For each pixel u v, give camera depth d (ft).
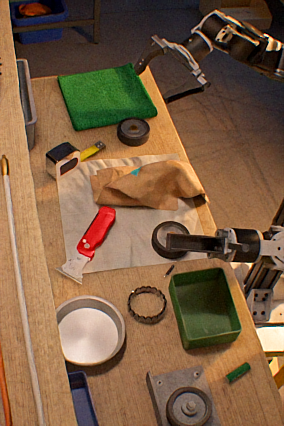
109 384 2.655
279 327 4.438
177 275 2.931
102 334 2.822
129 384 2.662
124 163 3.598
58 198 3.384
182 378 2.680
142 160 3.622
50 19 8.862
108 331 2.835
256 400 2.633
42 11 9.503
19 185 2.290
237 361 2.769
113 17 10.036
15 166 2.357
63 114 3.874
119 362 2.734
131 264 3.104
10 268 2.032
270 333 4.399
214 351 2.801
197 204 3.422
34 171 3.513
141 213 3.343
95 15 8.858
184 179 3.226
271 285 4.333
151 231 3.265
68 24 8.894
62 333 2.810
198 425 2.420
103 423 2.524
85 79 4.069
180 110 8.390
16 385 1.745
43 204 3.347
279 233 2.657
